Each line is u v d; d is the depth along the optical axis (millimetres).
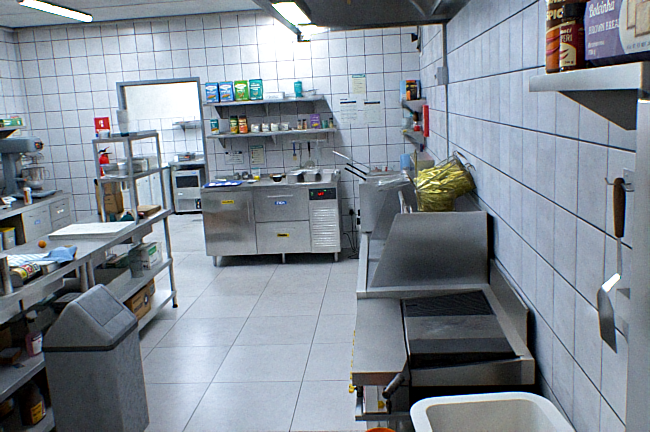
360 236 3955
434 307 2580
